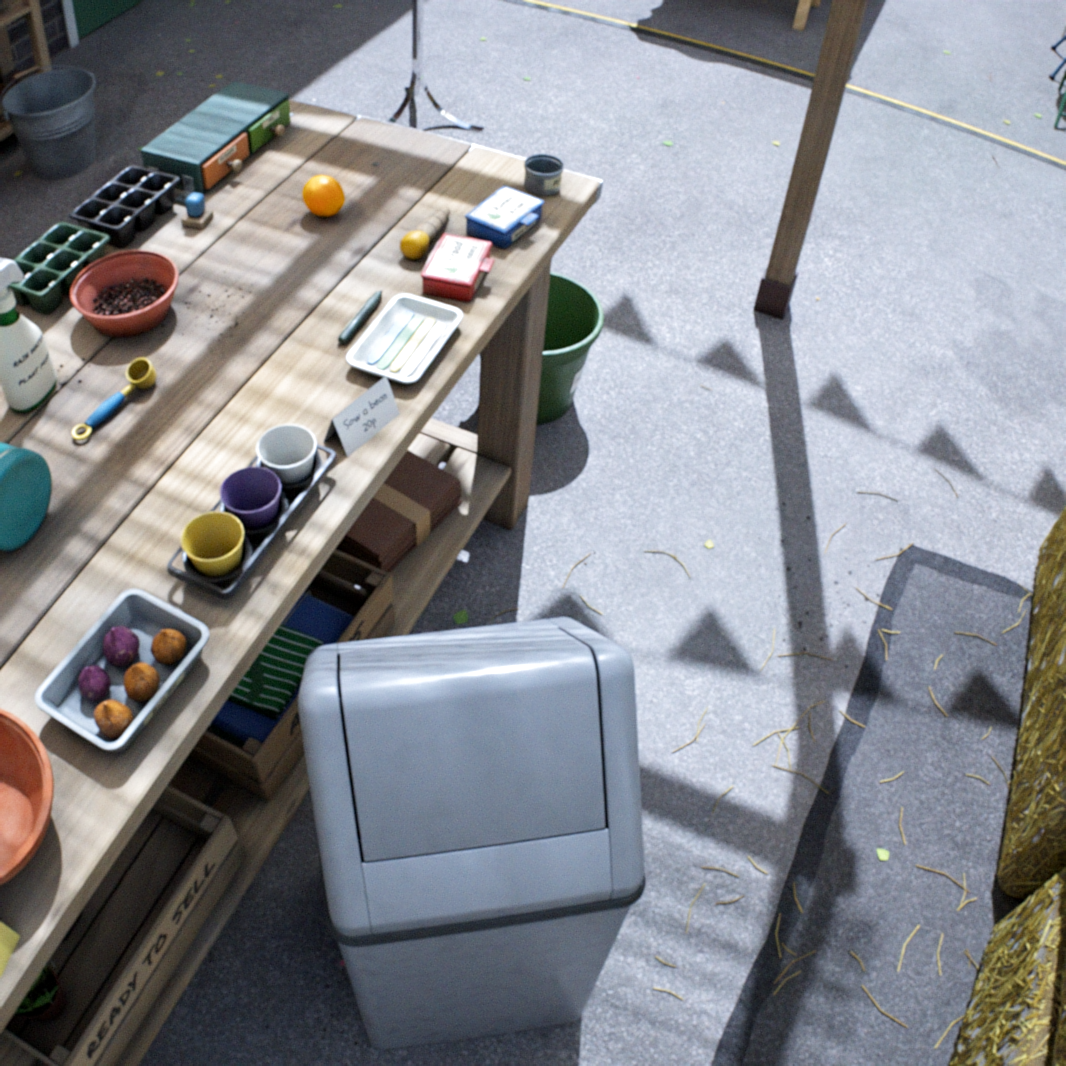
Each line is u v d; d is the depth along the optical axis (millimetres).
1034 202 3323
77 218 1598
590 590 2225
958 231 3156
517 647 1178
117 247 1627
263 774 1610
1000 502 2443
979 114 3697
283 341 1506
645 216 3069
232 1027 1637
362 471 1355
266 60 3613
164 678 1150
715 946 1769
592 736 1124
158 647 1136
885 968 1746
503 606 2190
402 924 1132
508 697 1101
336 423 1339
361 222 1687
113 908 1534
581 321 2477
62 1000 1408
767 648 2157
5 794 1044
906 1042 1662
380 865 1111
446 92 3486
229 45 3692
